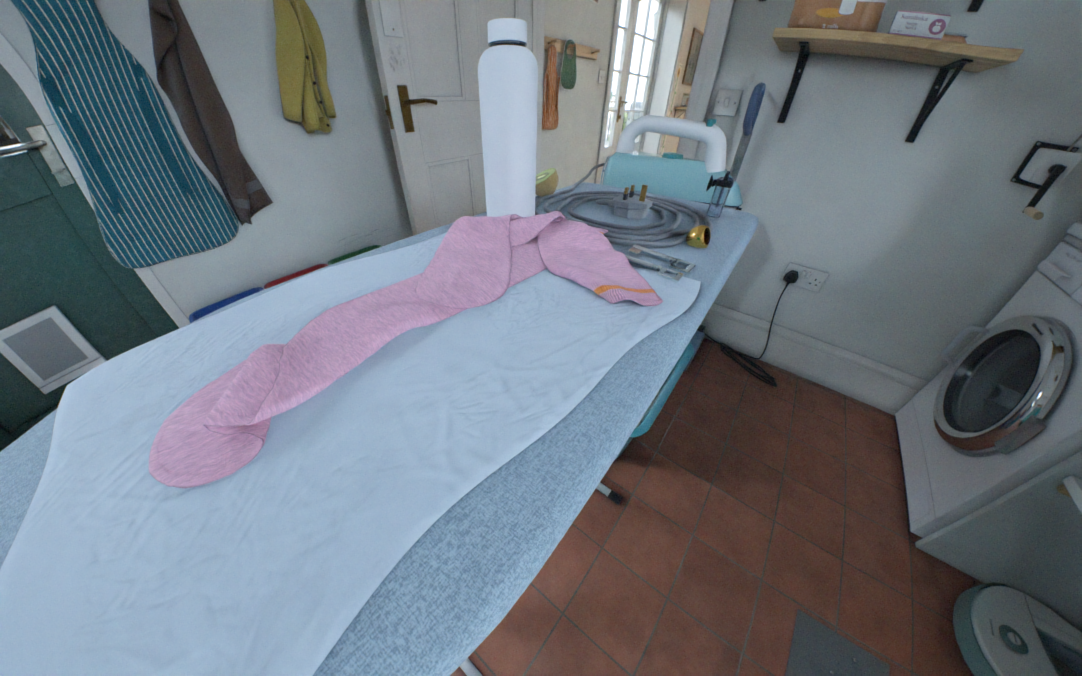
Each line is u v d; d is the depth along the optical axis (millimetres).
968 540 669
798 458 1036
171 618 92
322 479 138
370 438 156
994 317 836
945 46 533
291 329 231
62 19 488
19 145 600
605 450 155
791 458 1038
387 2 874
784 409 1210
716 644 661
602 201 465
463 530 123
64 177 734
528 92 322
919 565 741
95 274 902
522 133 343
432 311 239
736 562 797
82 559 100
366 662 90
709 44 996
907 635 621
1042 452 518
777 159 1058
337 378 185
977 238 791
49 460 133
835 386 1276
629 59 2827
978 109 661
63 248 804
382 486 136
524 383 186
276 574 107
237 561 109
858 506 892
